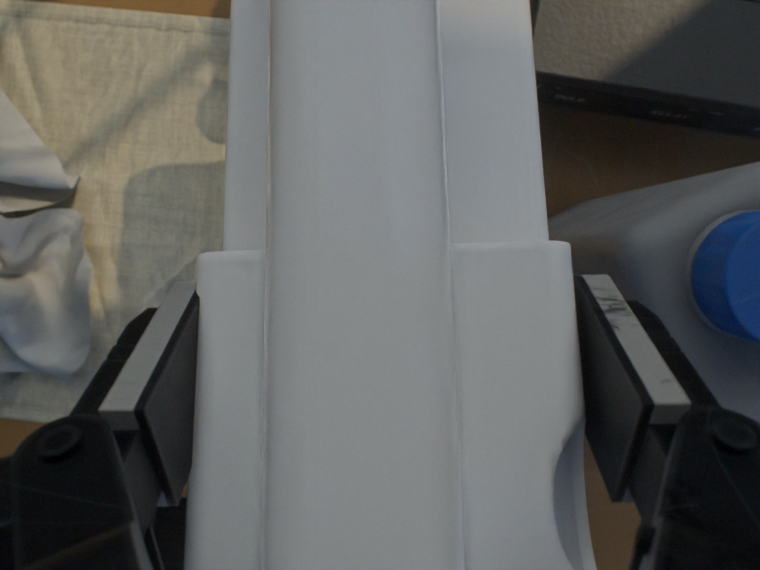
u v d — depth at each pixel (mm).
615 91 309
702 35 295
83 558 54
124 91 373
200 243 378
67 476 68
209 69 369
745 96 296
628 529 378
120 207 379
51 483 68
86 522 63
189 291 105
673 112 327
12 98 377
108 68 372
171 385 89
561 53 299
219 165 373
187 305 101
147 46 370
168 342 92
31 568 54
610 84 299
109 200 379
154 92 372
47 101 376
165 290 381
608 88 306
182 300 102
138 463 80
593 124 360
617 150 361
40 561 55
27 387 391
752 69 294
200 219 377
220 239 377
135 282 382
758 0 292
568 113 361
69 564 54
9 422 395
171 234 378
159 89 372
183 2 368
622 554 380
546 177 364
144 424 81
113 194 378
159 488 88
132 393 82
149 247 380
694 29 295
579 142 362
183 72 370
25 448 72
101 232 381
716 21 294
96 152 377
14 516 64
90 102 375
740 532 60
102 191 379
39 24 373
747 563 52
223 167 373
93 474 69
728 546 54
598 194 363
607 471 91
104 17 370
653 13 295
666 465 71
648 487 80
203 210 376
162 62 370
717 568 52
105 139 376
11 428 395
